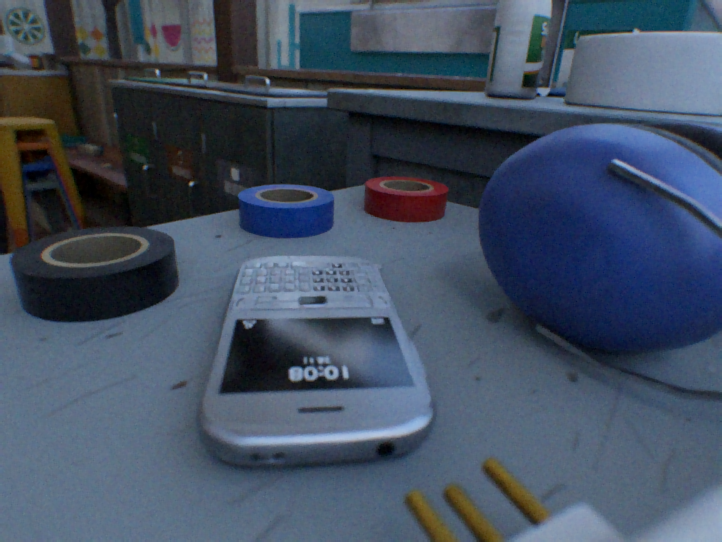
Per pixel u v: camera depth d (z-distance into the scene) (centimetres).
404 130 43.2
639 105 35.0
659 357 17.6
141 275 18.4
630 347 15.4
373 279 19.6
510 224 17.1
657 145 14.7
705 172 14.0
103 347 16.3
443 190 33.5
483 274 24.3
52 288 17.1
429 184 35.2
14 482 11.0
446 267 24.9
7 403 13.5
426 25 355.0
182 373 15.2
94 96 322.2
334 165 151.2
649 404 14.9
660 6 265.5
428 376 15.7
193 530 10.1
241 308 16.7
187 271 22.7
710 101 33.2
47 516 10.2
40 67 334.6
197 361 15.8
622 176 14.2
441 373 15.9
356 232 29.6
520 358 17.0
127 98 181.6
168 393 14.2
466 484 11.6
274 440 11.0
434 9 347.5
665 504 11.4
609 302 14.8
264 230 27.8
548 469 12.2
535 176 16.3
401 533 10.3
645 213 13.8
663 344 14.8
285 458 11.2
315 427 11.3
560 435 13.4
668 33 32.8
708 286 13.4
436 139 41.1
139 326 17.7
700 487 11.9
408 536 10.2
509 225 17.1
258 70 193.3
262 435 11.0
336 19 409.7
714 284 13.4
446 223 32.5
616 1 277.9
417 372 13.7
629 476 12.1
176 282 20.9
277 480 11.4
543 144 16.6
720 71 32.4
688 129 18.5
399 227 31.1
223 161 146.8
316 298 17.7
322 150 145.3
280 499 10.9
